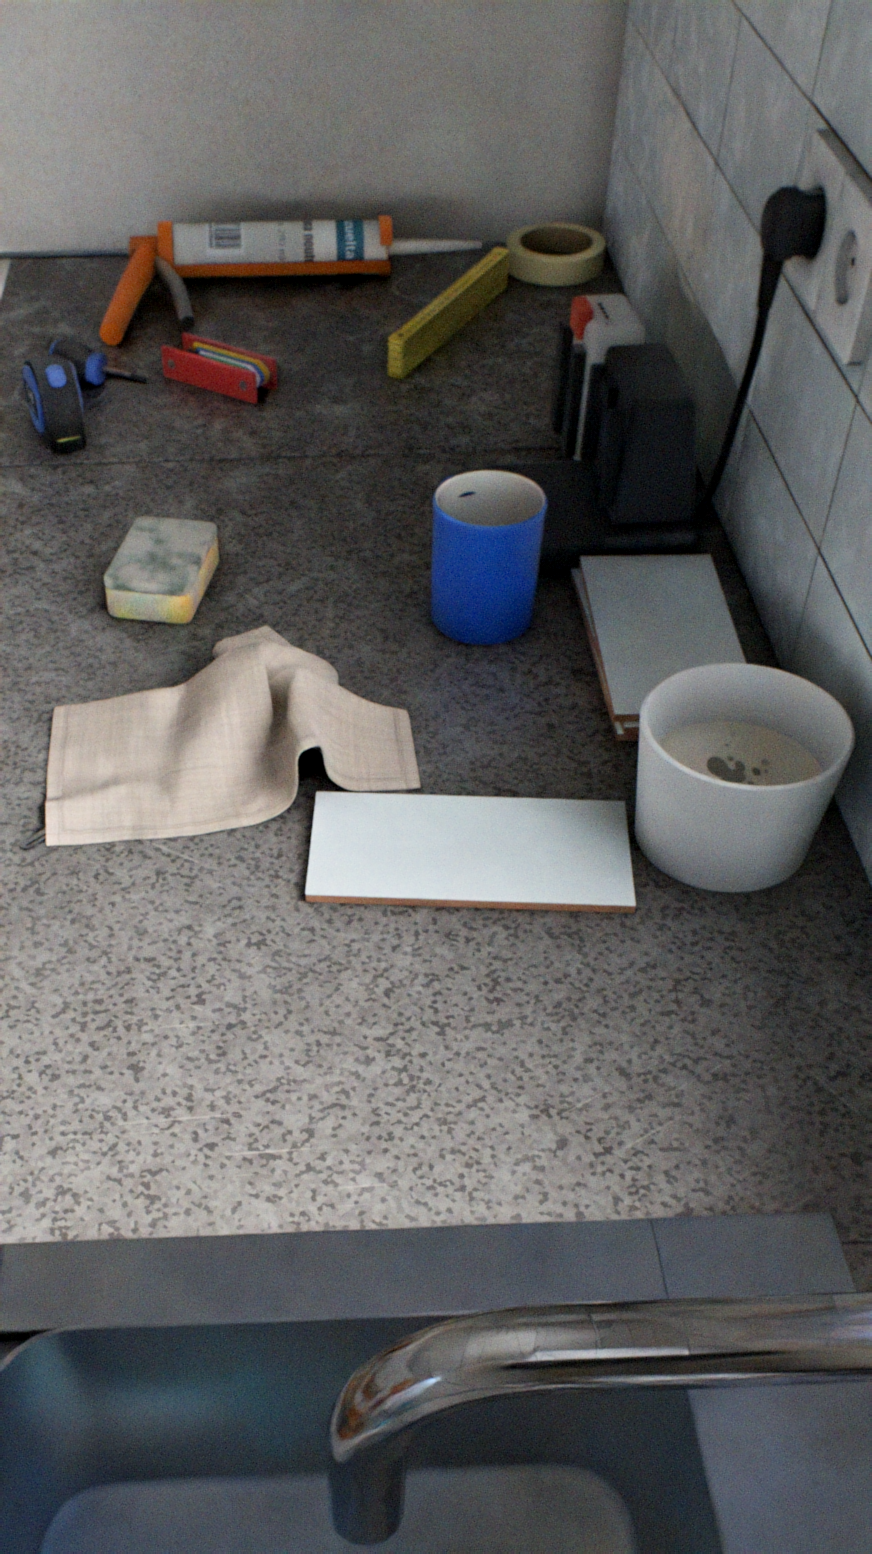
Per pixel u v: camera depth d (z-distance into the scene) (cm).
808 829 89.7
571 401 123.0
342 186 159.5
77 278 155.1
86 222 161.2
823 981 87.1
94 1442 80.6
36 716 105.3
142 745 101.7
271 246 150.4
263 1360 75.1
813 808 88.0
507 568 105.2
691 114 124.4
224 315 148.6
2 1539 72.3
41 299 151.8
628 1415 77.7
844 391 93.3
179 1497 83.7
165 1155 79.5
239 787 99.5
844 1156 78.7
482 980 87.6
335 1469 40.0
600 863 93.1
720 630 107.3
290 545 119.8
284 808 97.0
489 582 105.8
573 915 91.1
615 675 103.9
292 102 153.5
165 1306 73.1
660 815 90.7
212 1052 84.3
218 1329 72.8
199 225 150.5
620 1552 81.2
